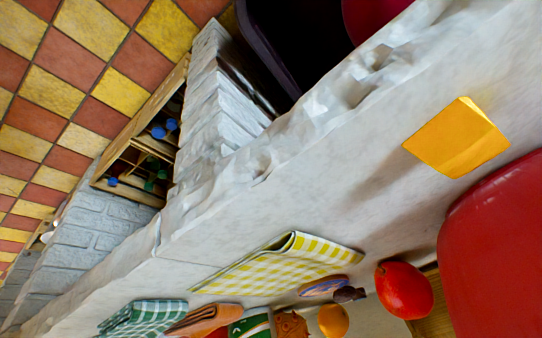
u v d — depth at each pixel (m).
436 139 0.110
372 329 0.490
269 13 0.546
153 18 0.656
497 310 0.129
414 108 0.104
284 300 0.367
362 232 0.212
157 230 0.175
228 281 0.215
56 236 0.682
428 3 0.102
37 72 0.694
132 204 0.942
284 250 0.169
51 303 0.271
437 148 0.110
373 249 0.259
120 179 0.916
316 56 0.559
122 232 0.845
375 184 0.150
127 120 0.874
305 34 0.514
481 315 0.139
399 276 0.280
